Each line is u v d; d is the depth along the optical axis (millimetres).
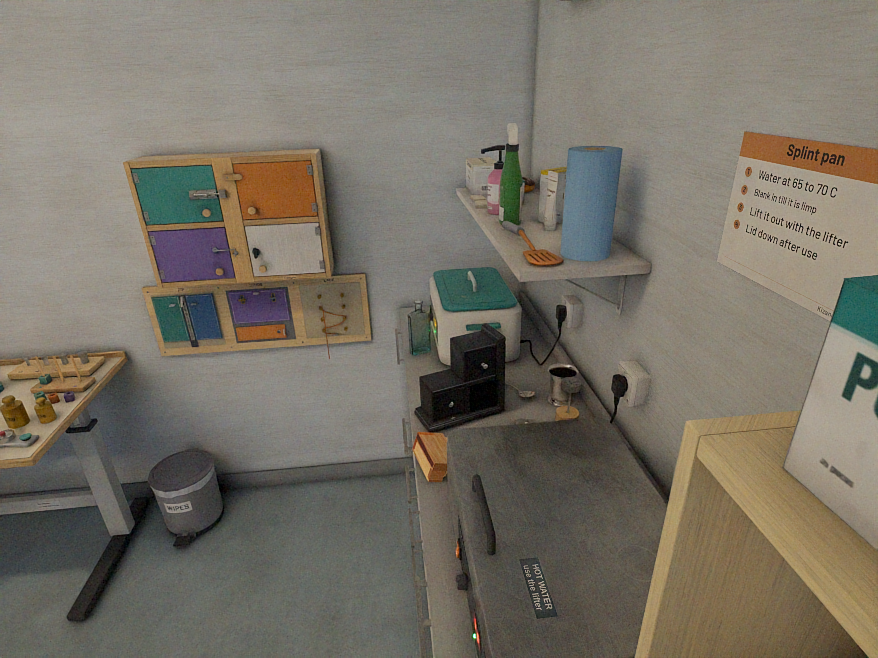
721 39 840
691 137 940
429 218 2017
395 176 1936
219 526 2260
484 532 861
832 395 292
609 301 1269
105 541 2204
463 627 891
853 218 624
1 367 2039
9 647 1795
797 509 302
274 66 1742
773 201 751
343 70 1768
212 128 1802
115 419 2250
